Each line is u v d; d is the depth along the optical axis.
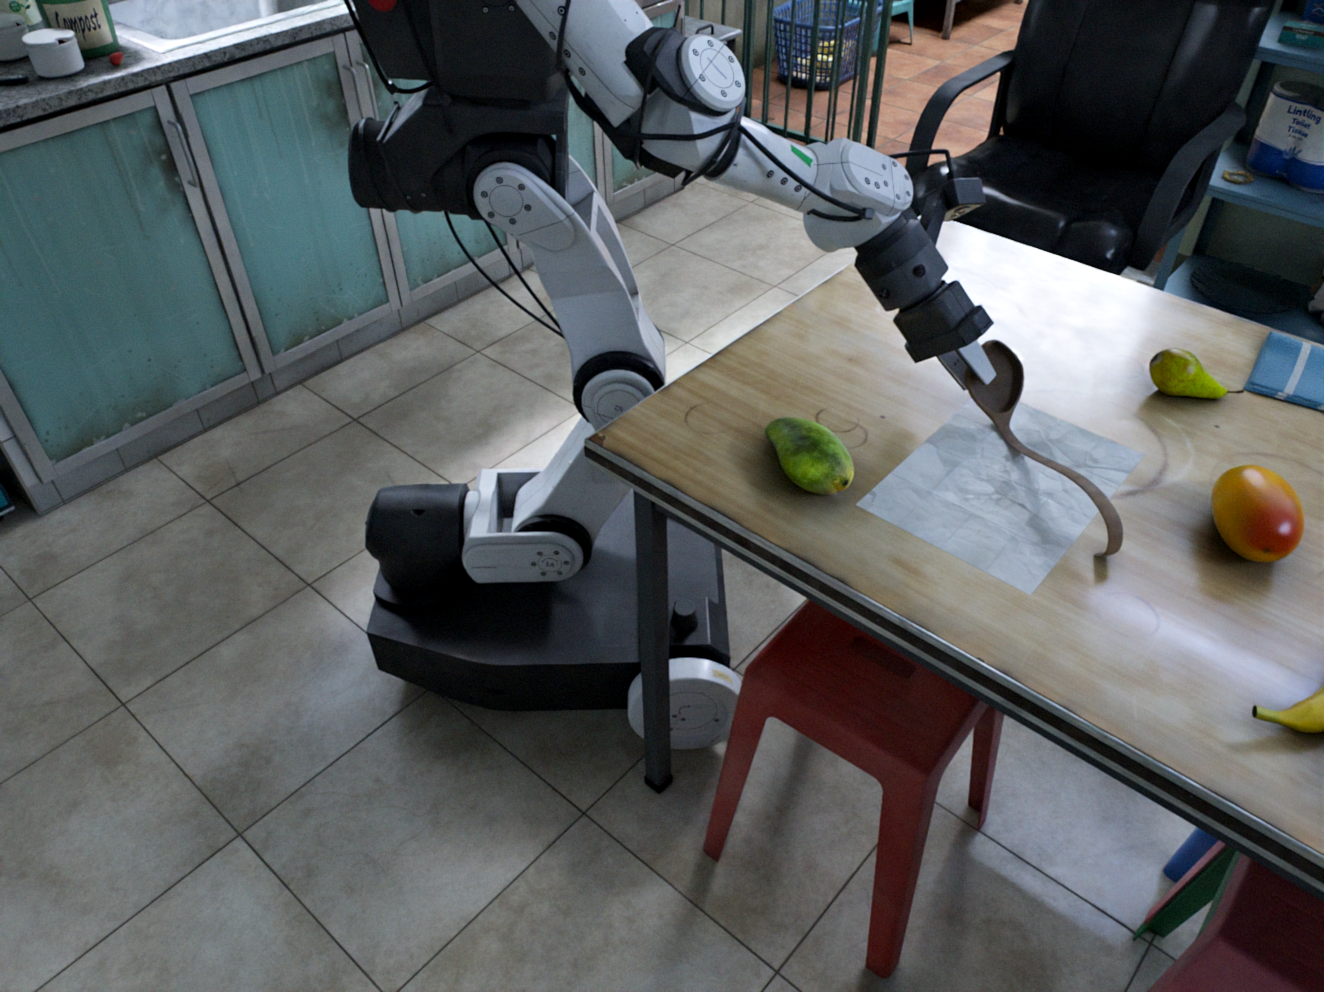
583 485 1.659
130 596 2.044
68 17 1.936
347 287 2.564
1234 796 0.839
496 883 1.578
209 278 2.268
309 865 1.602
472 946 1.503
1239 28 2.067
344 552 2.136
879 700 1.286
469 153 1.287
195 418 2.414
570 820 1.660
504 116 1.239
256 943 1.507
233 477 2.324
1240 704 0.910
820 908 1.543
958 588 1.021
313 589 2.057
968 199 1.194
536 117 1.241
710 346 2.723
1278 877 1.044
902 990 1.450
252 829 1.649
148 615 2.005
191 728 1.800
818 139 3.672
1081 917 1.529
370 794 1.698
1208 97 2.137
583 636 1.735
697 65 0.956
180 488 2.296
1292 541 0.998
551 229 1.317
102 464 2.283
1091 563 1.046
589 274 1.380
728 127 0.990
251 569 2.099
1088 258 2.043
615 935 1.514
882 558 1.054
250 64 2.122
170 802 1.688
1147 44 2.212
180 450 2.400
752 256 3.100
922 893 1.560
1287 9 2.392
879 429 1.219
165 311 2.223
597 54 0.945
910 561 1.050
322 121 2.310
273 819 1.663
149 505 2.253
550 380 2.608
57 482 2.220
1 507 2.158
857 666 1.328
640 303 1.522
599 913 1.540
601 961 1.485
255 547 2.149
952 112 3.980
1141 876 1.577
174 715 1.822
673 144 1.007
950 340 1.162
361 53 2.306
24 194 1.906
